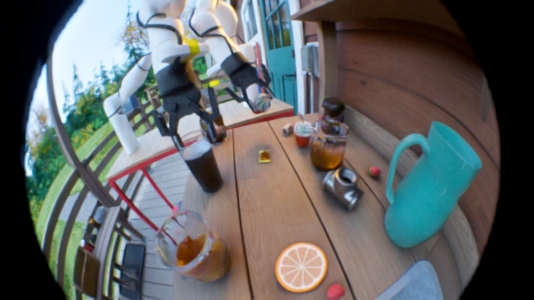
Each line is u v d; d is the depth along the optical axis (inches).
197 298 5.89
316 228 9.03
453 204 2.52
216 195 12.46
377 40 9.44
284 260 7.49
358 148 14.83
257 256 8.13
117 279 20.90
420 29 3.32
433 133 3.59
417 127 8.82
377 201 9.43
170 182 65.96
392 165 6.13
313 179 12.46
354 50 13.70
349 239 7.86
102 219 27.11
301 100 34.08
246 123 25.33
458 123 3.67
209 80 90.09
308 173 13.10
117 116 18.37
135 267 30.99
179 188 61.98
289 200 11.19
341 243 7.81
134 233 36.06
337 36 15.44
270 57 52.29
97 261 14.83
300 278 6.47
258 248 8.55
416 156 8.54
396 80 9.53
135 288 23.78
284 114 27.19
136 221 47.75
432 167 3.73
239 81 14.63
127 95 17.64
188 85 8.87
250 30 72.32
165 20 5.50
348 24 11.86
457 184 2.17
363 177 11.60
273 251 8.28
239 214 11.11
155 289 26.55
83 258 12.03
